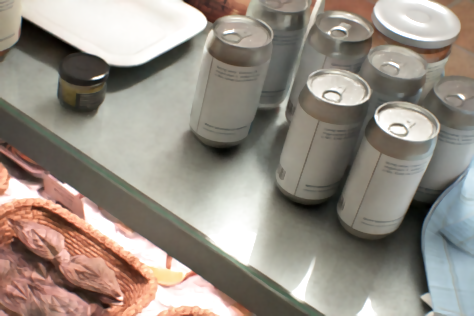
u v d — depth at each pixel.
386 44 0.935
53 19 1.102
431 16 0.998
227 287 0.914
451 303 0.860
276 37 0.967
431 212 0.926
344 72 0.892
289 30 0.964
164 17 1.126
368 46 0.948
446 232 0.928
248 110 0.953
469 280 0.884
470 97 0.897
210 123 0.959
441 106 0.885
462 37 3.506
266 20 0.958
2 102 0.990
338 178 0.924
